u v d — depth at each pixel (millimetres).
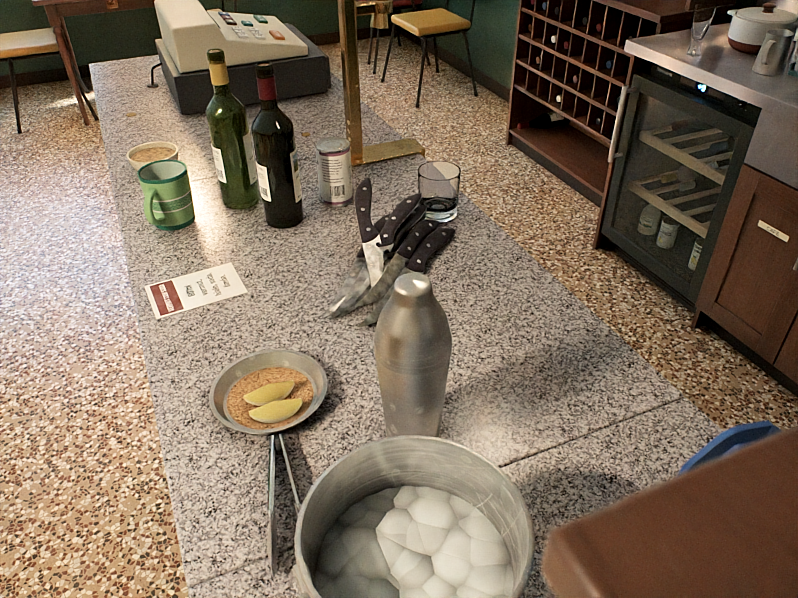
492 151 3718
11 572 1719
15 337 2476
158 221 1208
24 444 2061
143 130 1637
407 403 745
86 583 1691
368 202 1170
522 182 3414
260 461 810
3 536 1804
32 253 2938
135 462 1998
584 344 975
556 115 3665
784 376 2199
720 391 2200
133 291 1098
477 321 1021
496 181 3427
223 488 779
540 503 757
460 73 4779
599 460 804
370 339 991
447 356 723
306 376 923
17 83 4662
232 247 1201
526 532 544
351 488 624
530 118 3735
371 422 858
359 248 1193
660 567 141
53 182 3488
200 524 741
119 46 4796
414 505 633
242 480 788
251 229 1251
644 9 2560
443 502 637
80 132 4014
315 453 819
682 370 2282
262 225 1262
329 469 591
